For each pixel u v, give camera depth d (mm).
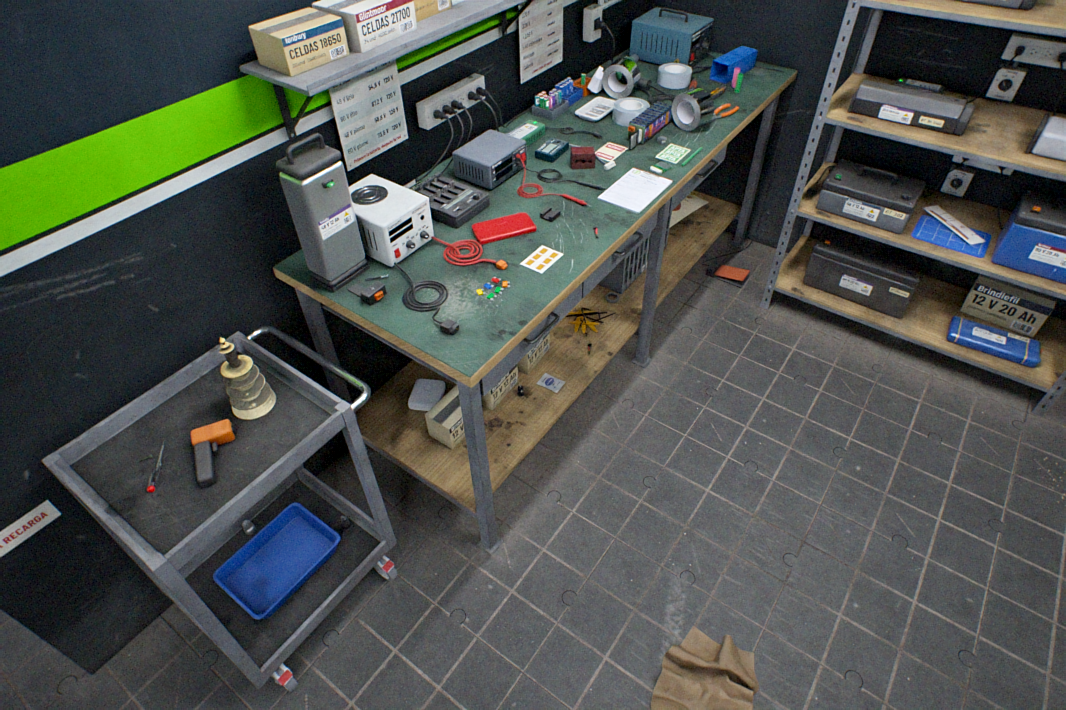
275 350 1876
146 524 1324
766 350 2691
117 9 1223
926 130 2164
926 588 1949
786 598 1930
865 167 2420
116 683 1775
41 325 1327
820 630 1861
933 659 1803
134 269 1439
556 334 2485
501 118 2139
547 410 2212
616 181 2023
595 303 2615
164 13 1290
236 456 1446
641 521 2122
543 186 2006
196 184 1481
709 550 2045
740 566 2004
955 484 2211
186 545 1252
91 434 1452
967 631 1859
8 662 1822
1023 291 2499
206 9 1352
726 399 2499
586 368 2354
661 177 2027
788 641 1839
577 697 1738
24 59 1140
